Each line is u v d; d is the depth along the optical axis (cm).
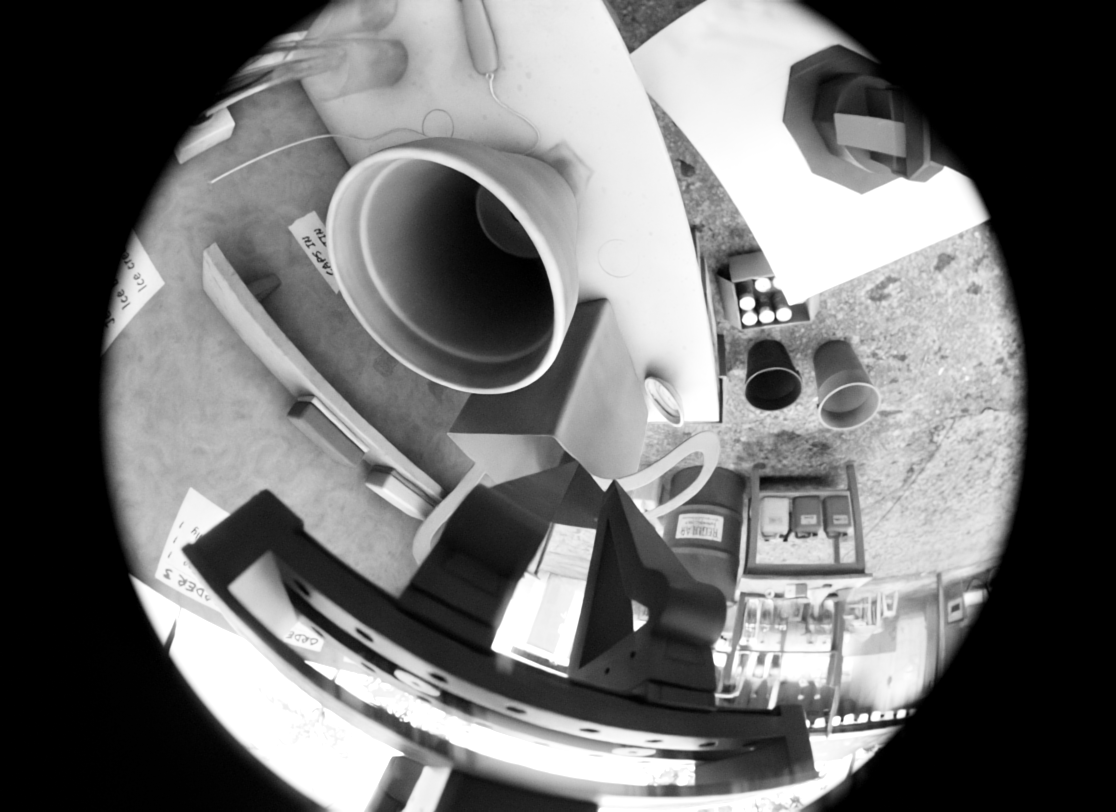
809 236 35.6
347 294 27.7
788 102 22.4
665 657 5.4
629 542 9.3
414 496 39.1
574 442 33.5
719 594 6.7
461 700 5.0
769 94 23.1
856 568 116.6
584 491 54.2
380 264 29.9
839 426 104.3
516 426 33.0
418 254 33.6
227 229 21.4
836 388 91.8
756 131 28.0
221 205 19.7
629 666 5.8
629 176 30.0
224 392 23.8
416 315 34.9
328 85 23.8
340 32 16.8
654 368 51.2
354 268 27.3
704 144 32.3
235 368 25.0
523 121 27.6
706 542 171.4
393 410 46.0
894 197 23.9
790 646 440.1
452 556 5.9
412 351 34.2
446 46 20.5
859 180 25.1
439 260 36.2
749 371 118.1
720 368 115.0
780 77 20.6
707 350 44.9
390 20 16.8
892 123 12.0
